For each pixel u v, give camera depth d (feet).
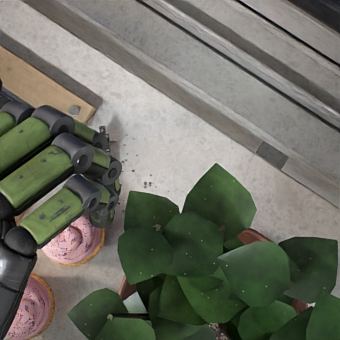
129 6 2.419
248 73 2.396
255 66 2.316
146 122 2.550
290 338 1.503
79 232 2.337
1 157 1.220
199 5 2.345
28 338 2.356
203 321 1.758
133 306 1.954
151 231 1.611
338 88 2.314
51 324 2.475
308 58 2.325
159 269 1.578
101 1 2.421
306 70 2.321
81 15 2.424
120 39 2.412
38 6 2.913
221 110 2.420
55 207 1.182
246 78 2.392
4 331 1.196
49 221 1.169
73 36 2.584
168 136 2.544
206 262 1.611
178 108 2.555
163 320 1.792
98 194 1.216
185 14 2.301
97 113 2.554
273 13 2.228
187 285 1.723
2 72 2.523
